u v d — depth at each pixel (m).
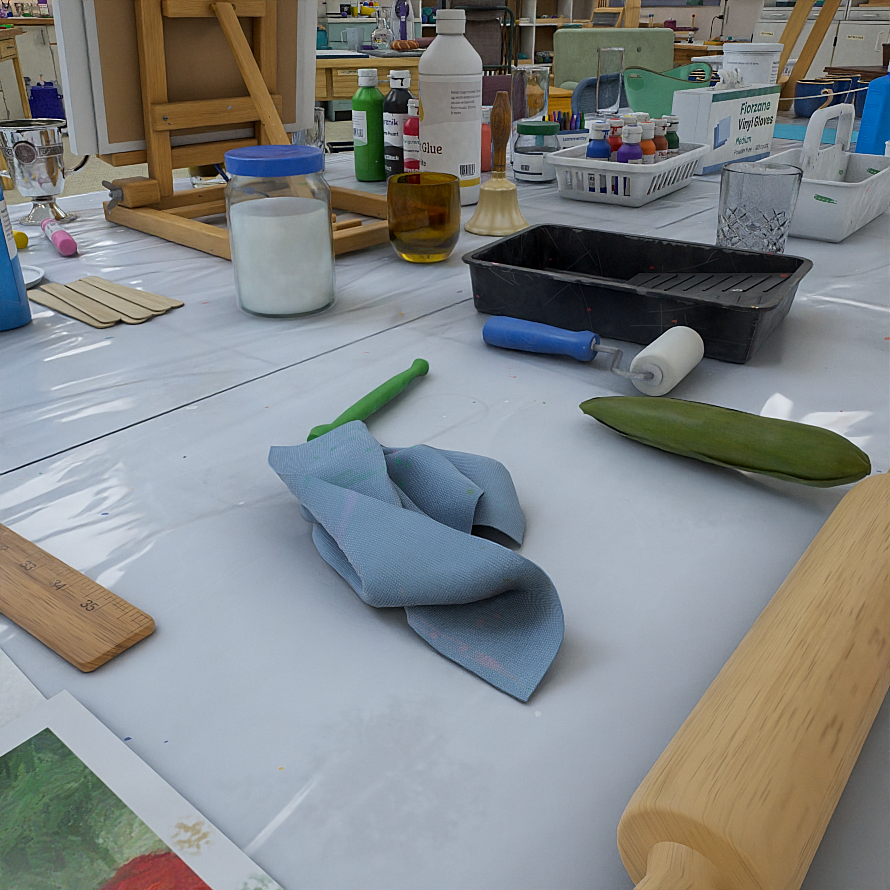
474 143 1.135
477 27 5.999
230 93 1.092
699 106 1.341
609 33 4.831
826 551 0.341
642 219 1.090
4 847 0.269
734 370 0.634
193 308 0.768
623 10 7.032
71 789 0.289
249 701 0.332
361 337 0.699
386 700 0.332
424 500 0.431
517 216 1.020
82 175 5.503
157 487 0.480
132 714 0.325
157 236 1.005
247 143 1.130
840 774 0.257
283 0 1.086
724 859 0.224
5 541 0.420
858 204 0.970
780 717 0.257
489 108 1.404
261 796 0.291
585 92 2.473
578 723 0.321
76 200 1.205
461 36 1.090
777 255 0.738
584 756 0.307
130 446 0.526
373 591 0.368
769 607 0.321
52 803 0.284
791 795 0.237
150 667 0.348
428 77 1.094
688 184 1.293
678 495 0.471
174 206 1.118
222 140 1.117
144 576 0.404
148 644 0.361
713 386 0.607
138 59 0.985
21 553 0.411
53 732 0.311
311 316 0.747
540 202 1.188
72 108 0.961
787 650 0.284
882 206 1.087
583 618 0.376
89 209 1.152
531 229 0.828
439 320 0.737
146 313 0.740
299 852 0.272
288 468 0.445
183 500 0.467
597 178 1.157
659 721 0.322
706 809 0.228
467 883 0.262
